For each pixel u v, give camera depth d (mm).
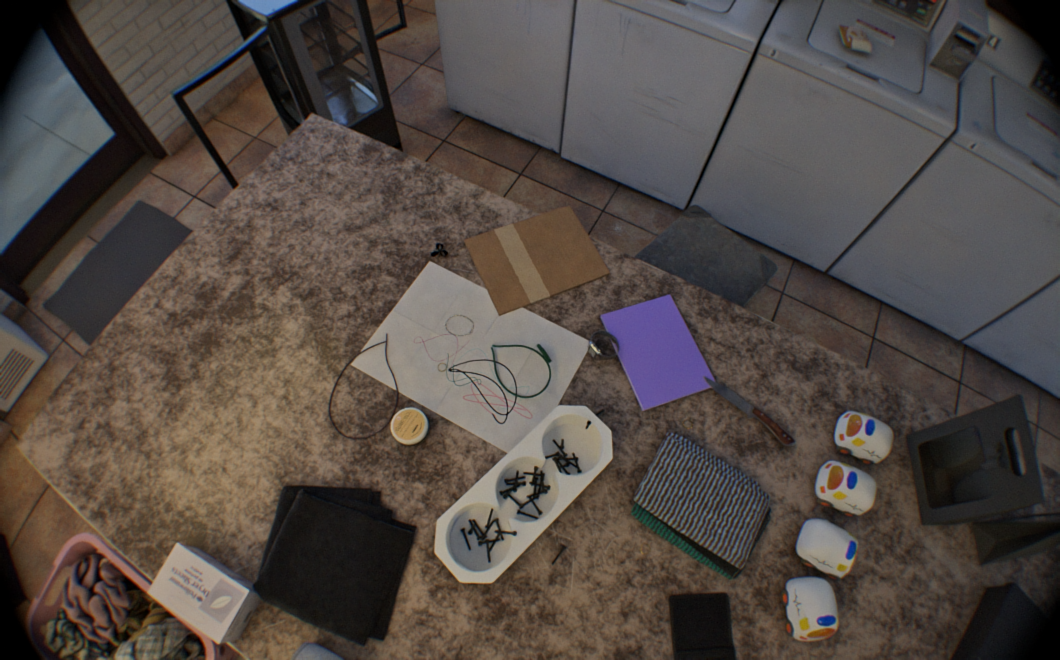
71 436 963
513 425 1011
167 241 2234
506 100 2351
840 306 2204
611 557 914
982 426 845
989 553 897
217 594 797
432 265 1164
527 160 2498
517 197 2397
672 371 1062
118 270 2162
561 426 991
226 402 1011
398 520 929
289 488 927
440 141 2535
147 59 2095
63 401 994
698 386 1050
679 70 1787
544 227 1212
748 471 987
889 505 963
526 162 2492
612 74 1941
